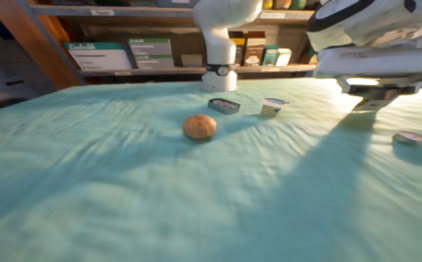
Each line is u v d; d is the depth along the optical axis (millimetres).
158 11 712
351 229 129
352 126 301
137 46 837
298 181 176
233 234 126
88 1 926
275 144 246
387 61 227
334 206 148
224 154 223
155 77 1367
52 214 143
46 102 463
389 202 151
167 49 870
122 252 115
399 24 214
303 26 1173
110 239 123
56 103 453
